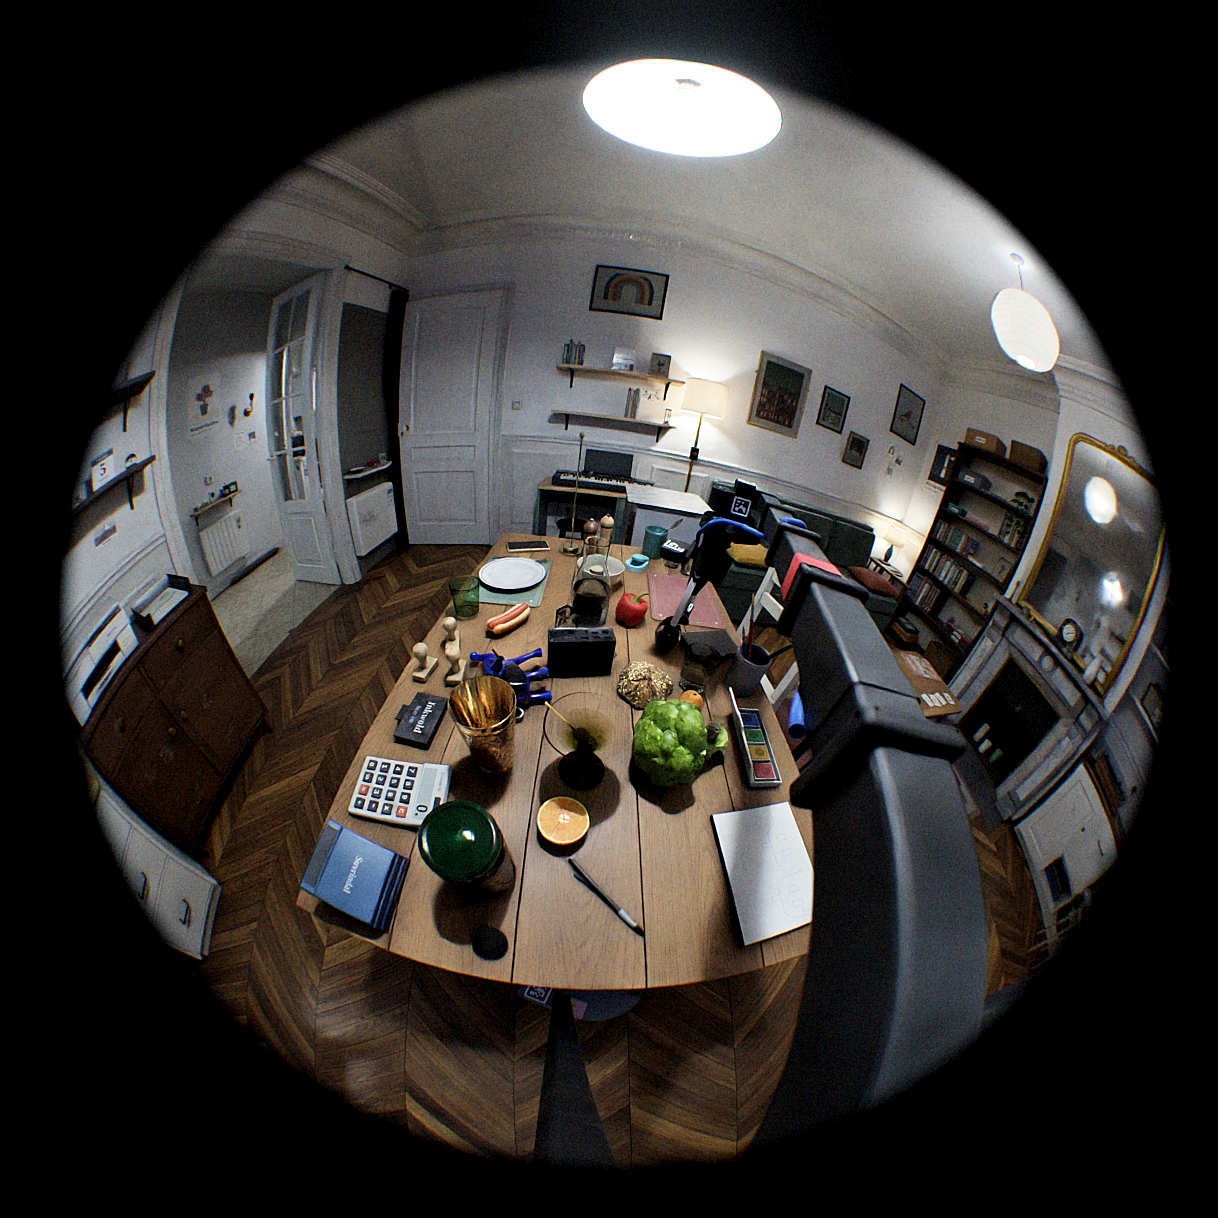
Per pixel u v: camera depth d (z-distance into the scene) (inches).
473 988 19.64
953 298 25.56
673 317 71.70
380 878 9.84
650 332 74.84
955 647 77.53
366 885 9.16
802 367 77.21
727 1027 17.34
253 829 23.13
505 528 110.83
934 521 80.42
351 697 50.61
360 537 77.44
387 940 8.27
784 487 102.46
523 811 16.41
